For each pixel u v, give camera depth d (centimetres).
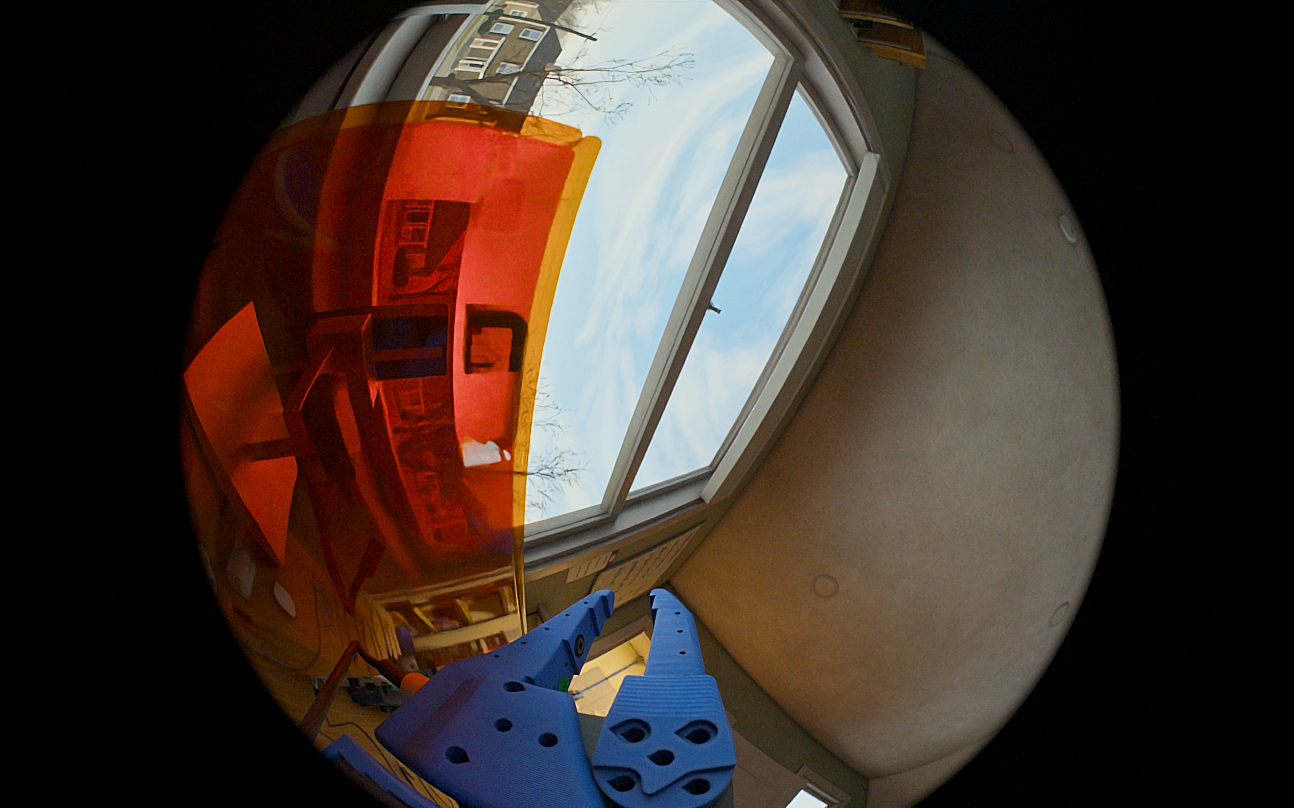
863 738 62.7
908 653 66.7
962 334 60.2
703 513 127.8
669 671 5.0
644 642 242.5
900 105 30.8
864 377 96.2
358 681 11.5
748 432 90.2
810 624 114.3
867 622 89.6
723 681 138.2
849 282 69.5
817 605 112.6
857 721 73.0
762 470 138.3
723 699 125.7
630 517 90.0
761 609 139.5
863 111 29.1
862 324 93.6
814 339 75.2
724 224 43.7
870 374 94.0
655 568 143.3
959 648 43.7
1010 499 43.2
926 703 42.6
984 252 42.3
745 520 147.8
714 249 46.3
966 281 53.5
